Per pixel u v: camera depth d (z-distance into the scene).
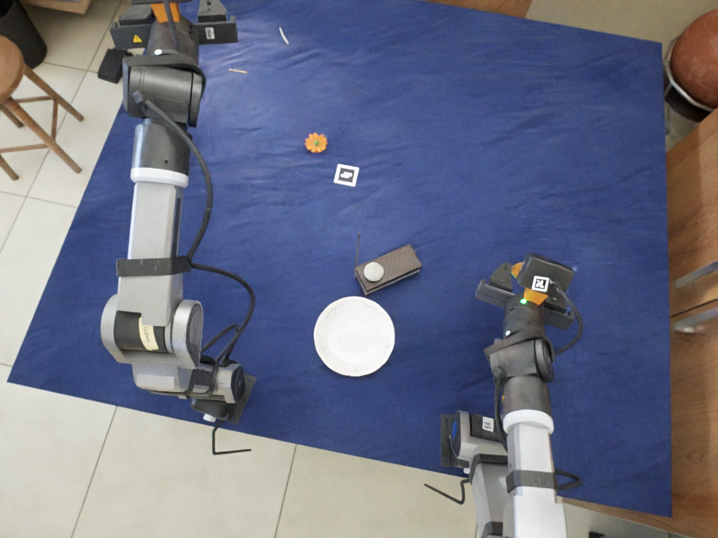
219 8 0.644
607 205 1.082
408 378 0.948
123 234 1.030
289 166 1.093
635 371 0.963
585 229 1.061
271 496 1.562
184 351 0.538
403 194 1.077
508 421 0.608
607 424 0.928
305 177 1.085
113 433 1.612
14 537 1.503
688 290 1.073
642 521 1.079
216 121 1.127
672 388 1.075
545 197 1.084
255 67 1.179
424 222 1.057
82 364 0.940
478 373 0.954
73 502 1.540
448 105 1.157
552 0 1.790
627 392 0.949
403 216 1.060
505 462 0.708
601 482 0.894
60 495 1.546
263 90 1.158
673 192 1.227
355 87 1.167
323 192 1.074
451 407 0.932
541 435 0.592
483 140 1.128
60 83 2.059
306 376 0.944
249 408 0.922
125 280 0.523
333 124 1.132
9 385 1.652
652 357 0.973
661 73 1.206
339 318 0.976
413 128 1.134
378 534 1.534
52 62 2.094
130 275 0.521
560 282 0.718
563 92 1.179
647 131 1.149
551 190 1.090
